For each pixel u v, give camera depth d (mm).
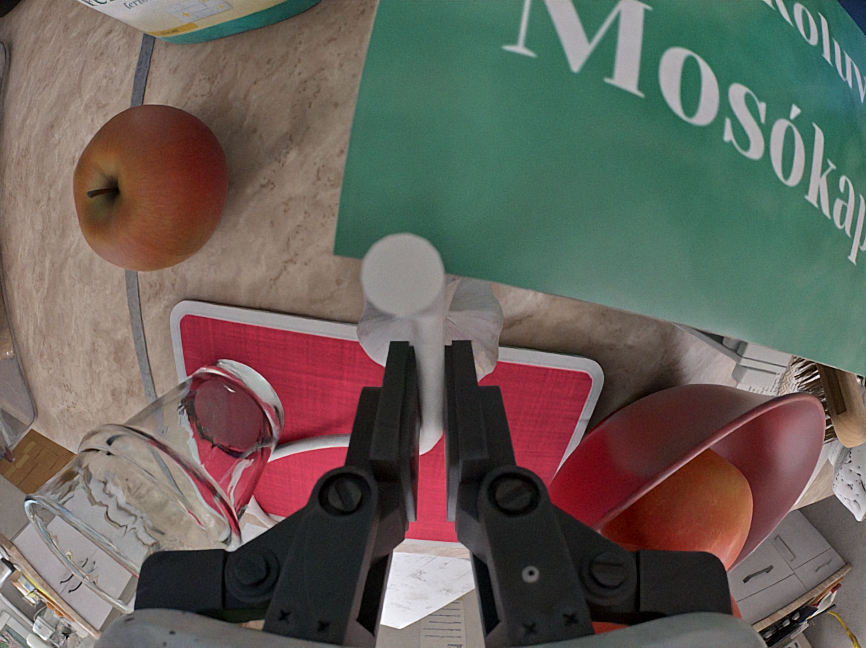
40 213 135
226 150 132
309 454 186
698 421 96
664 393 130
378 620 52
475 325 115
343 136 132
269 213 143
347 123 130
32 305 158
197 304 155
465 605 926
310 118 129
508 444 69
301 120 129
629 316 160
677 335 163
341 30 115
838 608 574
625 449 113
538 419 176
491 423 74
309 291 156
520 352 163
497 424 74
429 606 497
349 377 168
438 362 79
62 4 82
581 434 180
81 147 124
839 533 794
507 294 156
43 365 176
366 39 117
